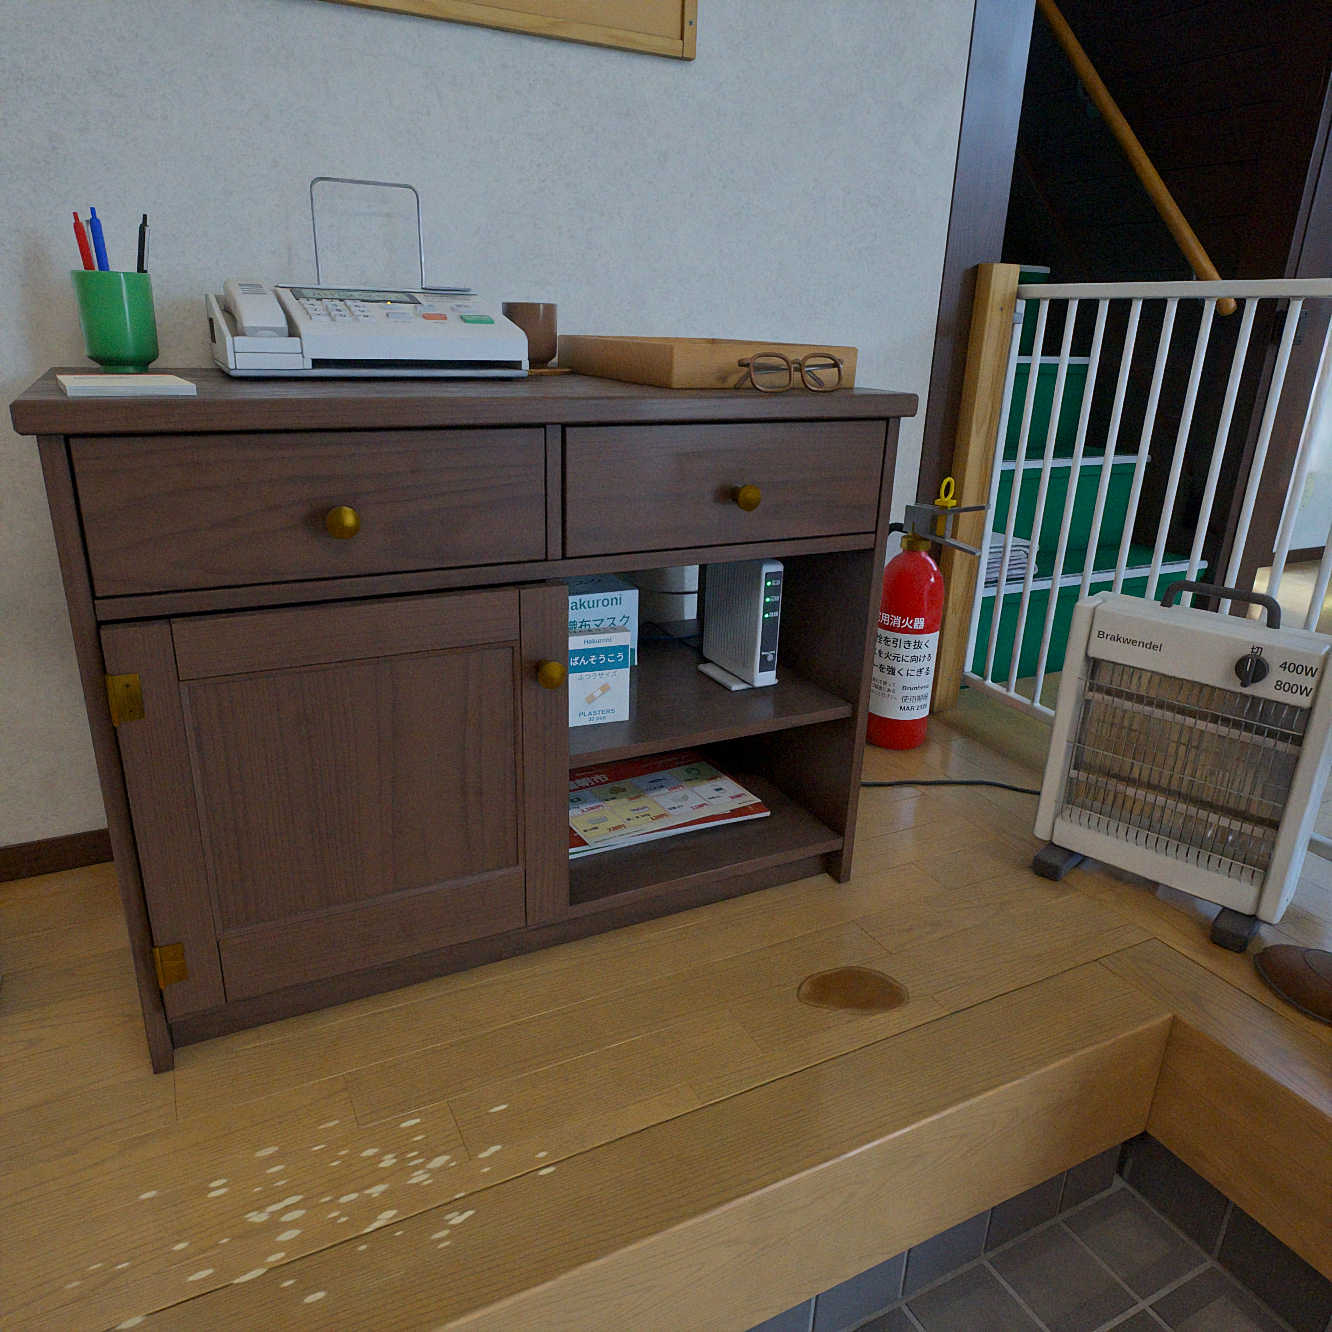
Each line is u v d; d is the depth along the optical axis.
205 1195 0.802
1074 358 2.347
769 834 1.253
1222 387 2.121
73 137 1.028
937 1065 0.969
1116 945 1.167
